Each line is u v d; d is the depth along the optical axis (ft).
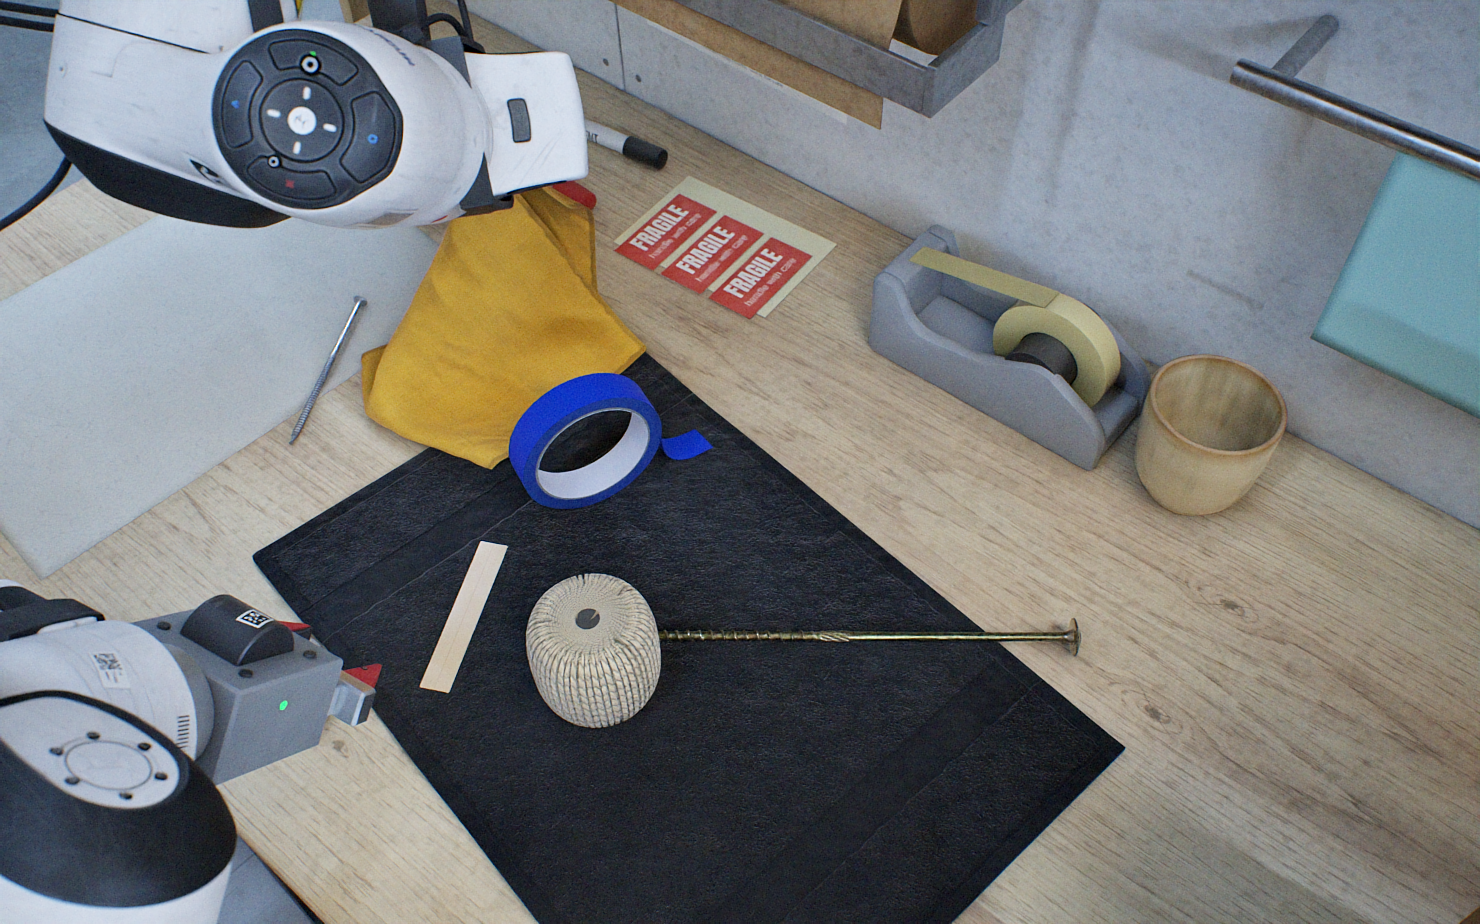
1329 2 2.275
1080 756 2.436
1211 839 2.343
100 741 1.460
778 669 2.569
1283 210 2.597
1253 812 2.373
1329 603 2.650
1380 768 2.421
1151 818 2.371
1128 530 2.777
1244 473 2.601
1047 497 2.837
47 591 2.746
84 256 3.409
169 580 2.756
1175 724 2.488
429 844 2.374
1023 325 2.849
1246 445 2.778
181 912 1.385
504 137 2.108
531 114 2.113
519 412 3.005
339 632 2.647
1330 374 2.770
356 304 3.235
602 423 2.984
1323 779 2.410
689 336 3.173
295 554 2.774
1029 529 2.785
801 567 2.720
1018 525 2.792
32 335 3.229
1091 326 2.753
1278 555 2.727
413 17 2.143
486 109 2.086
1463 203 2.095
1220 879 2.297
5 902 1.296
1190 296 2.891
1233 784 2.409
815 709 2.511
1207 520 2.788
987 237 3.199
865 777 2.420
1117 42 2.610
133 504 2.886
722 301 3.239
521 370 3.043
